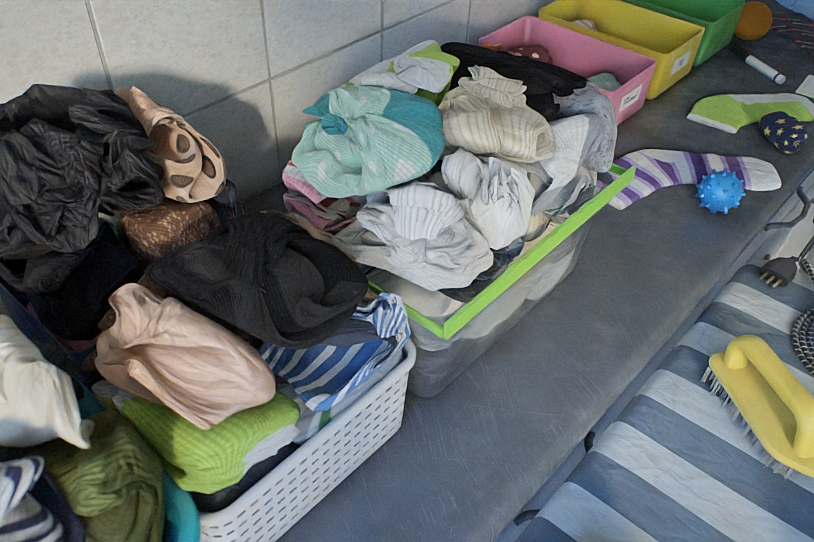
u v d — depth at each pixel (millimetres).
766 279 959
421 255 588
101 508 399
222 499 520
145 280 550
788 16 1464
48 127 545
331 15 929
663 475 732
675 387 818
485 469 670
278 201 969
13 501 368
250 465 503
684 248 917
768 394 767
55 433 416
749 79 1271
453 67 685
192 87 819
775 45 1379
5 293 670
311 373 590
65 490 411
